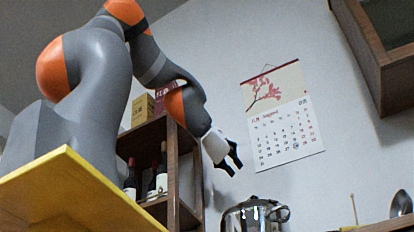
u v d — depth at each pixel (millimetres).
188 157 1533
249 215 845
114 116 631
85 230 557
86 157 534
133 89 2041
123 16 974
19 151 521
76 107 587
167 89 1506
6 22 2261
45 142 514
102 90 615
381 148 854
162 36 2012
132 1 974
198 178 1390
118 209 485
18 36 2374
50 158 391
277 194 1138
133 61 1075
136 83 2040
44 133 518
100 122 593
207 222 1339
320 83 1110
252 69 1402
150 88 1124
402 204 540
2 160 555
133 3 973
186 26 1868
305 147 1094
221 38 1617
